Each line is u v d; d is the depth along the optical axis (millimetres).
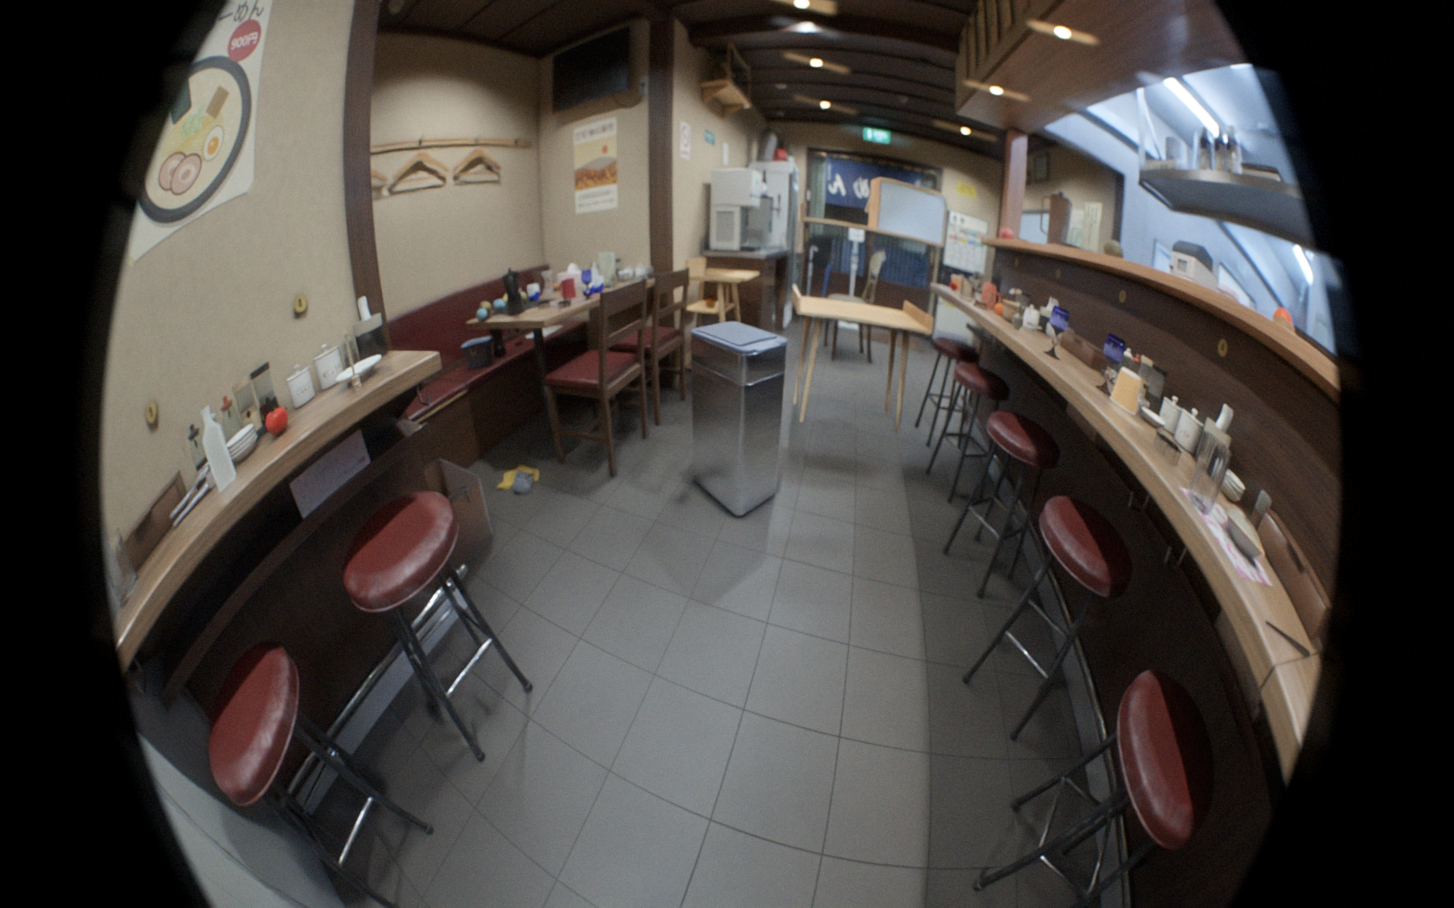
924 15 1287
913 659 1088
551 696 977
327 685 580
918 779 779
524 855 610
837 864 642
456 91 1444
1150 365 563
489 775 748
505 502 1706
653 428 2334
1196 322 375
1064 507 722
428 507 692
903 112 3050
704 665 1107
